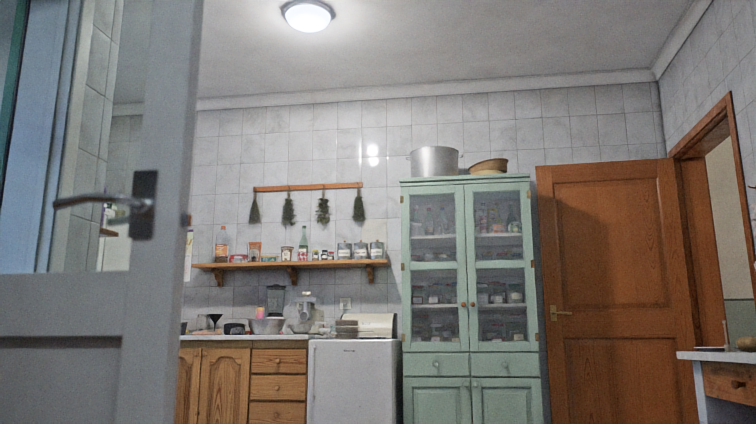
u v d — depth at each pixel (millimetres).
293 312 4560
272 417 3857
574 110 4584
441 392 3837
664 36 4049
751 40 3034
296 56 4311
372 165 4730
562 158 4515
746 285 4124
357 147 4783
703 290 4023
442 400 3822
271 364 3935
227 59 4352
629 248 4139
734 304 4108
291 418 3838
